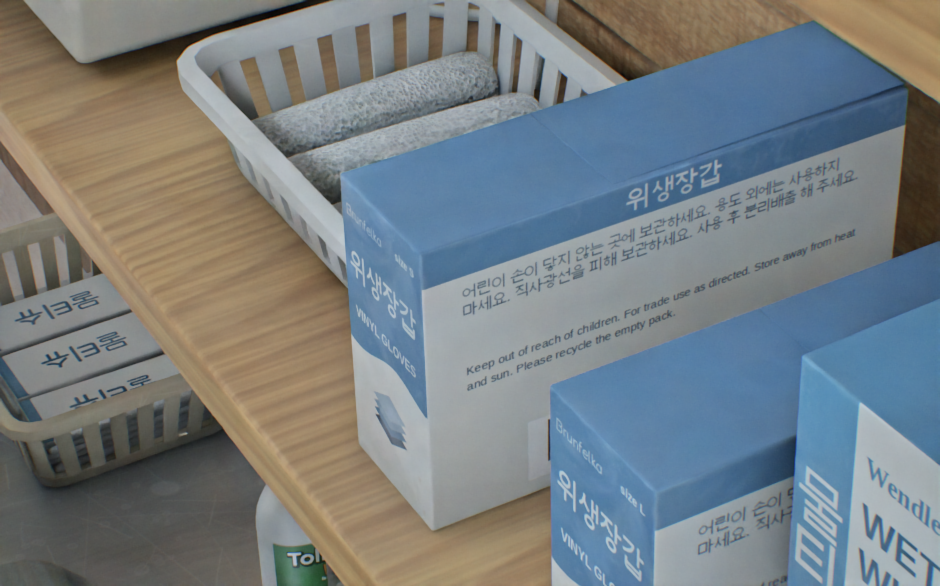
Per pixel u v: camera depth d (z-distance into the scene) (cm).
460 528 88.3
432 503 87.4
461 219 82.6
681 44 110.0
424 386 84.4
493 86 110.4
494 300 83.7
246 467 160.0
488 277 83.0
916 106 95.0
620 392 74.1
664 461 71.2
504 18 109.8
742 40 105.1
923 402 65.6
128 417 159.6
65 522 156.1
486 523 88.5
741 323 76.8
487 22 111.1
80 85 117.2
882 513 66.6
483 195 83.8
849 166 89.1
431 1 111.9
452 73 109.7
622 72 115.8
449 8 112.2
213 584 150.4
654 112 87.8
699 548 72.3
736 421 72.6
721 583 73.7
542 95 107.7
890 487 65.8
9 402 163.7
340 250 94.2
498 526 88.3
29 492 158.9
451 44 112.8
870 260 92.3
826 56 90.5
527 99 107.2
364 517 89.1
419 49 112.4
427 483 87.1
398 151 104.5
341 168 103.6
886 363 67.2
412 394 85.7
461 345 84.1
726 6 105.4
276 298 101.2
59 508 157.4
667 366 75.1
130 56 119.4
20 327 168.5
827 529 69.5
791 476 72.7
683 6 108.8
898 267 78.8
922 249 79.6
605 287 86.1
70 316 169.3
